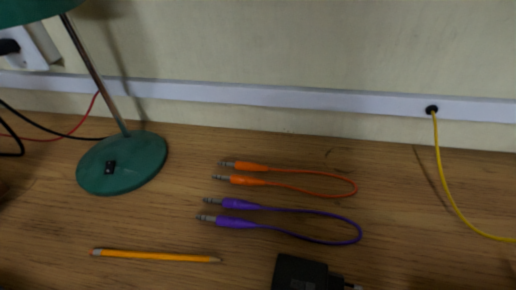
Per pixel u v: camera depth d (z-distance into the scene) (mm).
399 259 300
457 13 302
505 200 350
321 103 400
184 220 350
